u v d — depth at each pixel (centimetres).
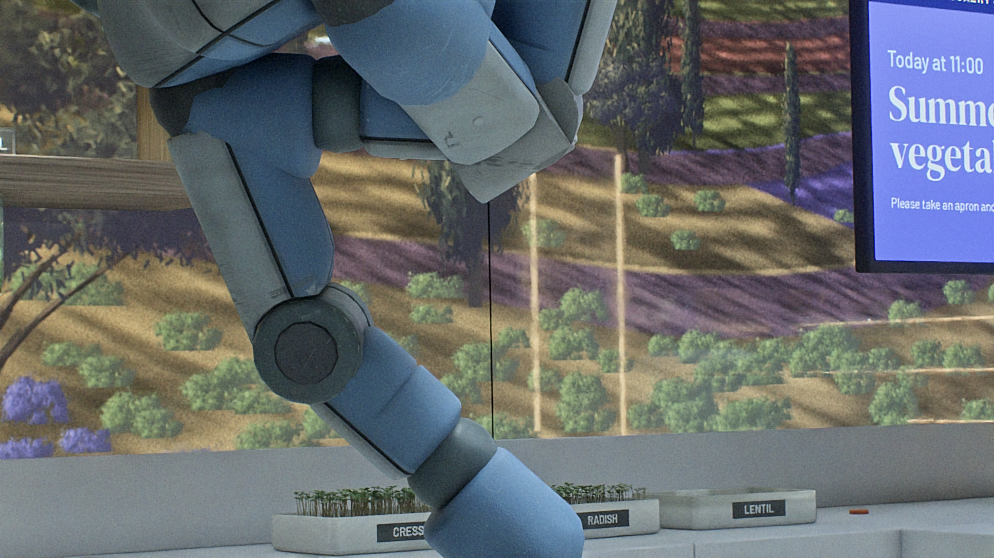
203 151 45.0
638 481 333.9
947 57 336.1
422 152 45.0
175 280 293.1
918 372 367.9
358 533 275.8
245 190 45.0
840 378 358.2
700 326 342.5
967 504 356.3
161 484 290.2
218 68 44.5
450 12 40.3
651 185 338.3
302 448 302.1
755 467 346.8
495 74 42.3
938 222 333.5
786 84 354.6
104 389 286.8
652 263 337.8
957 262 335.5
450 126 42.8
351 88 44.9
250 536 297.1
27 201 272.1
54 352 283.2
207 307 295.5
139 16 43.5
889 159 328.4
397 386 45.8
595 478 329.4
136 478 288.3
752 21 351.2
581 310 329.9
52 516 281.6
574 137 44.5
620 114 335.6
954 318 373.1
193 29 41.1
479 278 320.0
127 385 288.6
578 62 44.3
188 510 292.2
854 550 300.8
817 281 356.4
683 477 338.7
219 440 295.6
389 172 312.3
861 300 361.5
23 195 263.4
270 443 299.9
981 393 375.9
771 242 351.3
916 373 367.6
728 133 347.4
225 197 45.1
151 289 291.1
